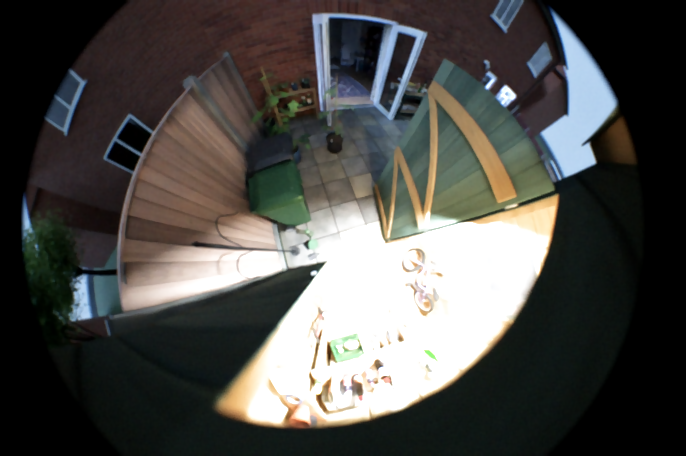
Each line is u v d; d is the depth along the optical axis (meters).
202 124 0.591
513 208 0.269
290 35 0.717
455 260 1.158
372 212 1.979
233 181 1.033
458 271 1.128
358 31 1.818
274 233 1.768
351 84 2.825
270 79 1.386
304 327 1.315
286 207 1.090
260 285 0.791
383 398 0.645
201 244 0.397
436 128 0.554
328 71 1.181
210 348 0.094
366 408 0.583
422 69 1.420
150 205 0.275
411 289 1.754
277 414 0.313
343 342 1.289
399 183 1.199
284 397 0.416
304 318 1.431
